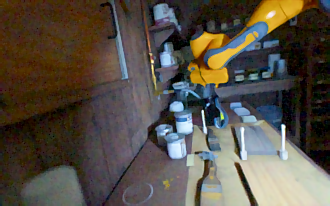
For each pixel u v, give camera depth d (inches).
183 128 33.38
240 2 78.64
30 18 12.62
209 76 35.93
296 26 76.29
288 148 23.69
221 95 71.42
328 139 73.00
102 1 22.40
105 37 22.23
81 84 17.01
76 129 16.64
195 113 46.20
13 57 11.22
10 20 11.34
